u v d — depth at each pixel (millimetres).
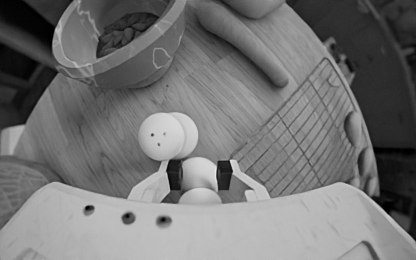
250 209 51
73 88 150
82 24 87
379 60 604
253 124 181
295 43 201
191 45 176
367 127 1096
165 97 168
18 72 756
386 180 921
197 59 176
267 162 181
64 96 146
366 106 993
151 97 166
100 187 150
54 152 139
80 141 149
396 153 750
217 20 147
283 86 174
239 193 83
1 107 493
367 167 163
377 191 234
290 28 203
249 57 172
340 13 665
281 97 189
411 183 542
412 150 560
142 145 80
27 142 126
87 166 149
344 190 53
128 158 158
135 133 161
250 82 184
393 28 376
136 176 158
